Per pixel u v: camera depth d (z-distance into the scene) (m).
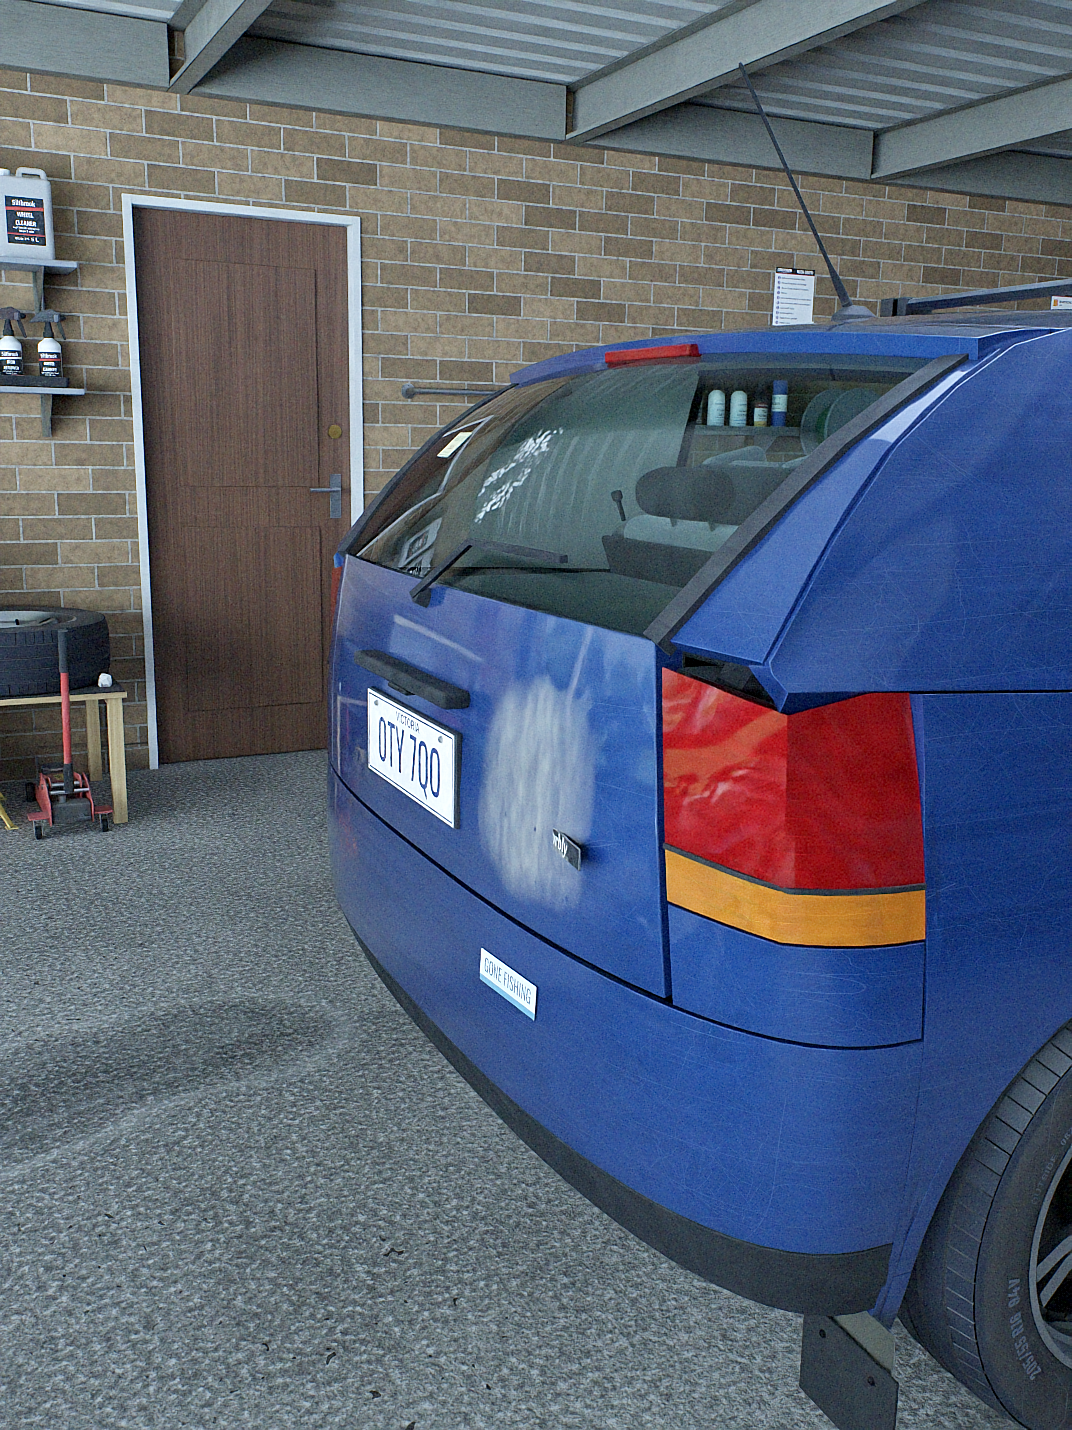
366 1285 1.979
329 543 5.125
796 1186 1.440
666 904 1.488
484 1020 1.826
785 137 5.516
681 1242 1.563
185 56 4.490
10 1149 2.334
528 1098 1.744
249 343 4.834
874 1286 1.512
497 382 5.248
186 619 4.931
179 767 4.971
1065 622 1.486
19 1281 1.977
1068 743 1.461
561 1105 1.671
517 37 4.501
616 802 1.526
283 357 4.898
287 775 4.886
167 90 4.484
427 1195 2.214
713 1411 1.740
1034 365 1.531
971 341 1.518
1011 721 1.428
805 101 5.263
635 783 1.500
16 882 3.689
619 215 5.339
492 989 1.793
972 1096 1.469
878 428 1.481
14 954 3.188
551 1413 1.730
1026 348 1.531
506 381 5.265
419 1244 2.081
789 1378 1.804
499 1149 2.359
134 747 4.899
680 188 5.436
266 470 4.953
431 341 5.094
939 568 1.437
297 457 4.995
